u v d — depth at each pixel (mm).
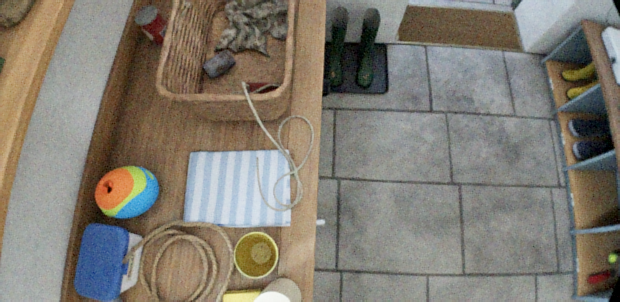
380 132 1736
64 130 676
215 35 913
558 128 1660
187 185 768
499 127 1701
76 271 622
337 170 1685
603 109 1539
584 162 1419
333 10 1660
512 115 1723
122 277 629
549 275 1441
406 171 1660
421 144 1700
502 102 1745
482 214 1564
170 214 764
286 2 878
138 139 833
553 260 1460
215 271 707
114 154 824
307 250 719
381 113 1770
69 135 693
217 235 742
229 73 868
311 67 866
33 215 587
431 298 1458
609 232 1409
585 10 1378
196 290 697
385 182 1653
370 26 1674
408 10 1973
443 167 1653
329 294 1498
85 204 731
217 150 809
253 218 741
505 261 1483
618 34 1244
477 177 1624
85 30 718
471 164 1648
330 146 1729
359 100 1803
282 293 546
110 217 771
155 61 908
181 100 642
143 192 679
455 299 1448
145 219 764
